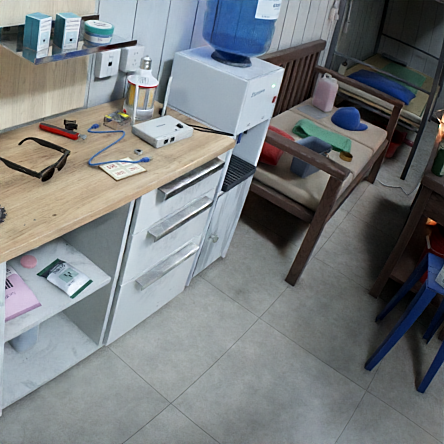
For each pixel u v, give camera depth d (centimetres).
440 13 362.2
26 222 102.5
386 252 209.9
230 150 159.7
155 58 174.1
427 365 136.3
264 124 175.8
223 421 131.5
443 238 152.5
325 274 197.2
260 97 159.7
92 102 160.6
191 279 194.8
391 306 161.2
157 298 160.7
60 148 126.4
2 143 133.4
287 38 251.2
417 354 143.1
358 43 374.1
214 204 170.0
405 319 131.1
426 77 372.6
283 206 194.4
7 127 137.6
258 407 135.3
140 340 164.2
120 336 165.7
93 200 111.8
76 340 152.0
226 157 161.3
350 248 214.4
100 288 142.0
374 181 275.4
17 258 141.5
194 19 181.7
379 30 423.2
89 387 145.0
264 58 228.6
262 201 252.1
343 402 130.7
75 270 136.1
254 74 155.2
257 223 233.2
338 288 188.0
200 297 185.1
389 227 230.4
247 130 174.6
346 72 340.0
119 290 137.9
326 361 150.6
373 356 141.7
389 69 368.2
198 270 189.4
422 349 144.9
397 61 392.8
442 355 119.1
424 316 162.9
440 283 123.9
